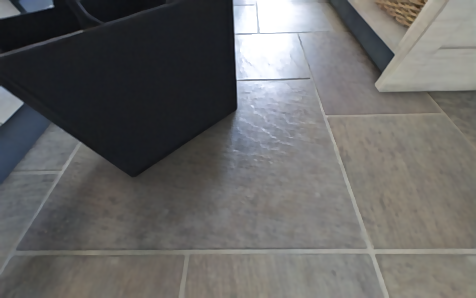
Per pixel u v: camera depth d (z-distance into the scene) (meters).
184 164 0.516
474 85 0.636
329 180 0.477
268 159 0.518
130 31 0.292
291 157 0.519
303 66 0.771
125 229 0.422
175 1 0.311
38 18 0.309
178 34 0.346
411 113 0.607
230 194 0.463
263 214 0.433
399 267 0.367
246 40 0.911
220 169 0.504
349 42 0.873
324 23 0.995
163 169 0.509
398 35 0.623
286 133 0.569
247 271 0.370
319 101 0.652
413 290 0.346
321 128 0.577
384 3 0.731
